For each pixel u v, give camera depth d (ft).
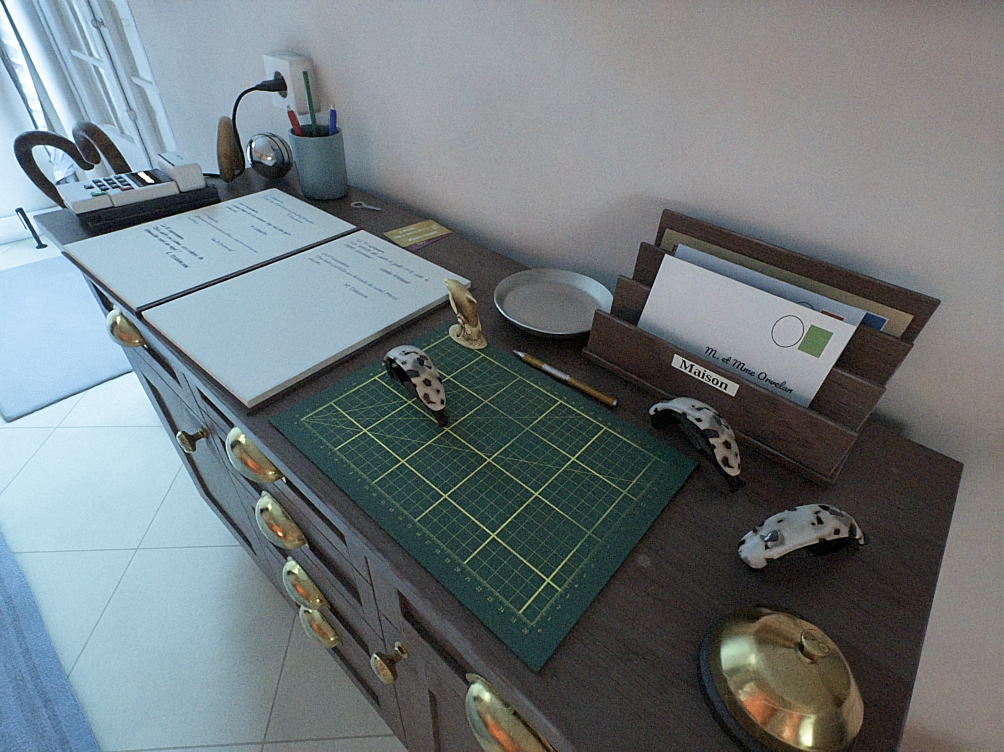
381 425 1.481
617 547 1.214
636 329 1.589
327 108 2.907
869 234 1.480
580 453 1.435
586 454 1.433
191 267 2.056
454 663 1.456
